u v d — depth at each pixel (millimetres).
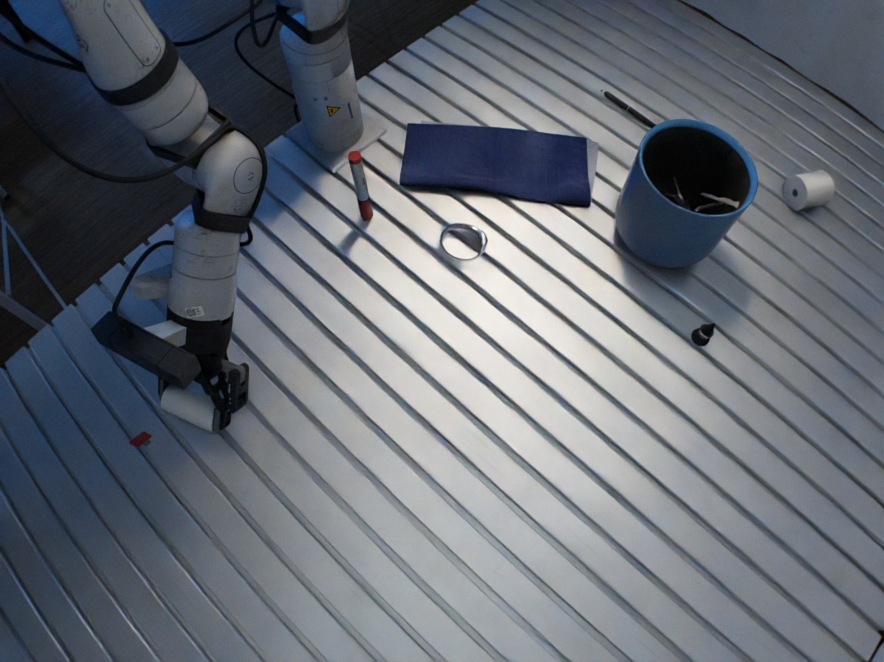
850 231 824
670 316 763
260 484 674
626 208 731
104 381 726
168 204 1705
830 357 738
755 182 659
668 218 666
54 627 599
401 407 714
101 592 618
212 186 507
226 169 503
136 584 624
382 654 599
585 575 633
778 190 854
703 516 656
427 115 919
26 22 2138
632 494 669
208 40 2019
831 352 749
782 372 730
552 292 778
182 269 563
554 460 686
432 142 881
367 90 933
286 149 882
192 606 616
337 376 730
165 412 710
